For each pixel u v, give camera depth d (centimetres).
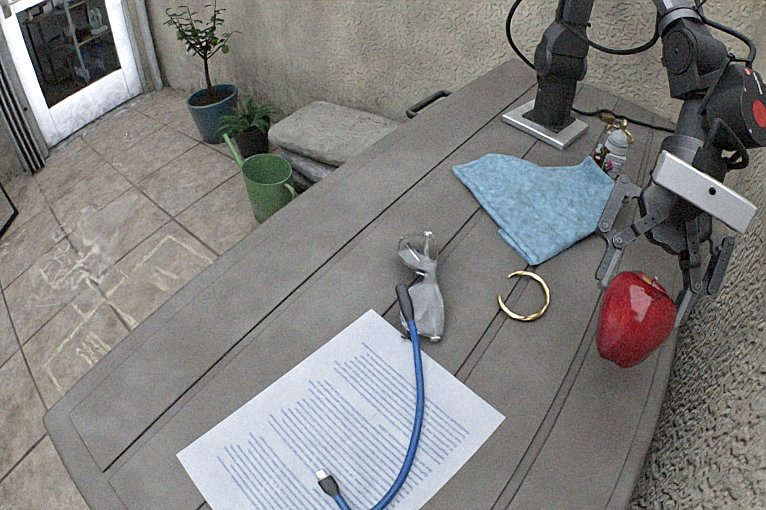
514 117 71.0
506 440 33.4
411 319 39.6
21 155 157.8
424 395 36.2
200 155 172.9
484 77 88.2
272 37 153.6
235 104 171.9
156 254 130.2
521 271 46.2
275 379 37.4
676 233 30.7
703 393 37.2
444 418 35.0
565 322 42.1
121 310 113.0
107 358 37.7
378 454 32.7
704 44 27.1
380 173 59.8
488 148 65.4
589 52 88.1
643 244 50.7
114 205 149.6
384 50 127.6
